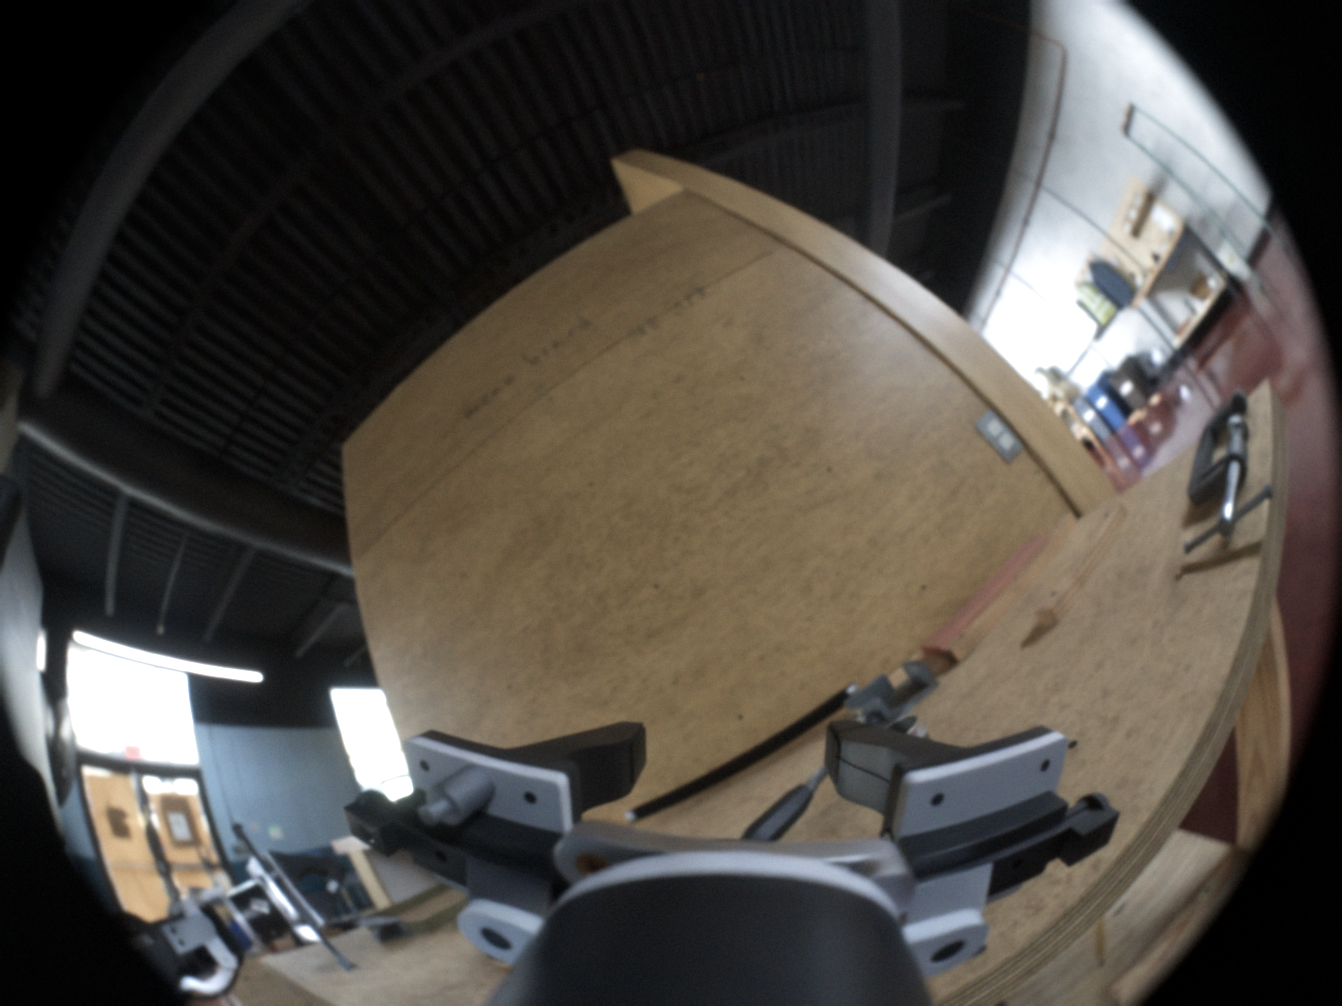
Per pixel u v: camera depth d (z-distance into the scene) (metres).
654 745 0.669
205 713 2.139
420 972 0.168
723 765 0.571
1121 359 2.558
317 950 0.171
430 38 0.887
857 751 0.097
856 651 0.631
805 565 0.706
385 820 0.058
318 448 2.331
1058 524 0.416
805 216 0.994
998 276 3.893
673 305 1.000
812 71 1.972
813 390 0.812
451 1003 0.117
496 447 1.002
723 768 0.565
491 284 2.278
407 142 1.423
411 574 0.956
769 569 0.722
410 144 1.454
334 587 4.106
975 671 0.339
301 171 0.950
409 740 0.072
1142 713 0.083
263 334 1.724
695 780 0.573
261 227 1.188
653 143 2.288
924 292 0.802
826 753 0.118
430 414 1.144
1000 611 0.402
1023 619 0.337
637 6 1.171
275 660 3.706
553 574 0.837
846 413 0.775
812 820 0.292
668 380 0.919
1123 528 0.242
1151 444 1.619
